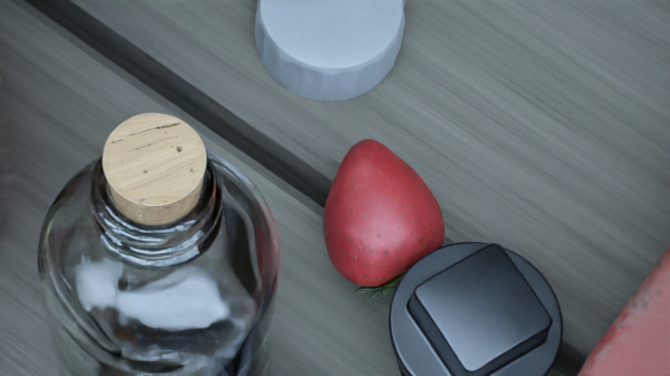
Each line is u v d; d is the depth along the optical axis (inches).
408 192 14.49
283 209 15.35
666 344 13.27
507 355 13.83
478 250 14.03
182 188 11.03
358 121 15.71
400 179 14.53
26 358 14.72
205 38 15.94
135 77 16.57
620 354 13.15
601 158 15.71
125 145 11.13
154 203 10.98
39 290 14.95
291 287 15.09
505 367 14.07
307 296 15.06
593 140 15.77
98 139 15.50
